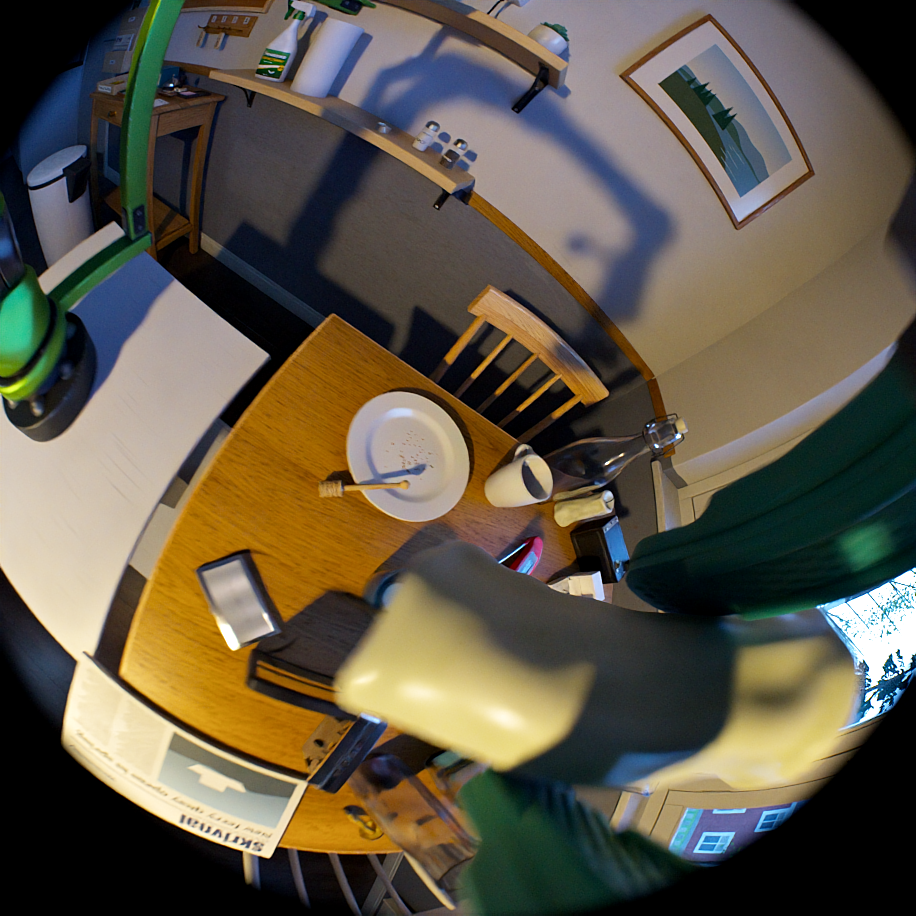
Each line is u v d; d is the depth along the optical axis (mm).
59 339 100
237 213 827
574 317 914
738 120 269
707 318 742
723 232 530
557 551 501
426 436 437
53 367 96
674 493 774
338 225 842
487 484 450
